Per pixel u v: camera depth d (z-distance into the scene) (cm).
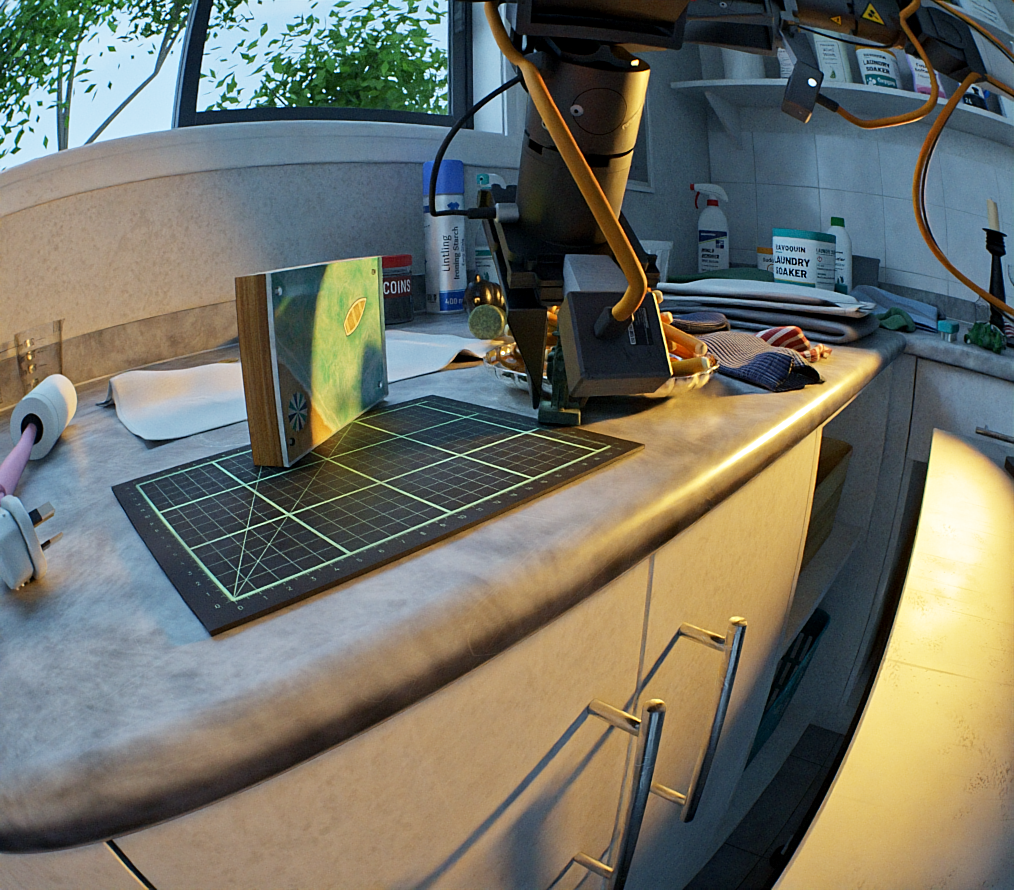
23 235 51.0
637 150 134.0
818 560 86.7
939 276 123.7
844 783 17.3
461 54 103.5
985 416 77.1
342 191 86.3
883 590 99.7
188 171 66.3
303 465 31.9
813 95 34.1
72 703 13.0
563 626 27.6
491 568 22.2
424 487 28.8
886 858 12.7
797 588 80.0
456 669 19.6
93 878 11.1
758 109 146.4
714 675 45.7
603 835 38.8
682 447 34.0
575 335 26.7
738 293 76.3
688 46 146.5
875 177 128.5
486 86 105.0
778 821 94.7
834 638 102.9
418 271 100.3
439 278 92.3
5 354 53.2
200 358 69.8
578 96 25.0
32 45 156.0
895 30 28.3
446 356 55.7
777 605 55.1
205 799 13.1
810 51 33.3
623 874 33.1
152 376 47.8
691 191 158.1
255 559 22.1
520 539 24.3
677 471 30.7
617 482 29.5
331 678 16.7
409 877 23.6
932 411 85.1
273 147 74.3
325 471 31.0
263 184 76.6
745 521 42.1
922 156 32.8
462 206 90.6
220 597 19.4
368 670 17.4
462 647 19.6
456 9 98.1
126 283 65.5
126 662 15.6
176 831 14.4
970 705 18.7
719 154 160.2
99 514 26.2
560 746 30.2
